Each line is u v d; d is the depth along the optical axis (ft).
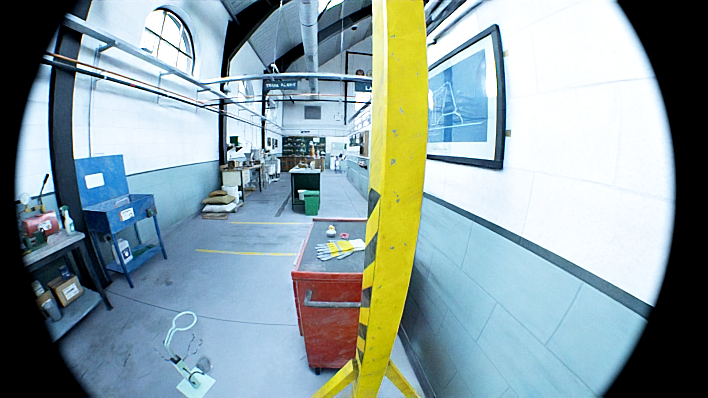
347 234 3.744
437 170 3.020
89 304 2.295
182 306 4.188
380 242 1.071
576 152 0.889
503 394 1.086
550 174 1.149
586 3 0.431
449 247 2.651
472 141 2.123
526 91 1.283
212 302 4.691
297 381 2.855
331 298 2.533
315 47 18.651
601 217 0.689
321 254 3.020
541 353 0.907
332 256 2.954
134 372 1.775
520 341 1.176
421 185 1.031
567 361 0.645
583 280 0.756
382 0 0.797
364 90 11.146
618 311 0.422
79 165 3.105
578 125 0.841
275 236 9.739
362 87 11.091
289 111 41.518
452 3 2.151
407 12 0.810
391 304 1.193
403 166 0.994
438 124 2.851
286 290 5.791
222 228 10.140
